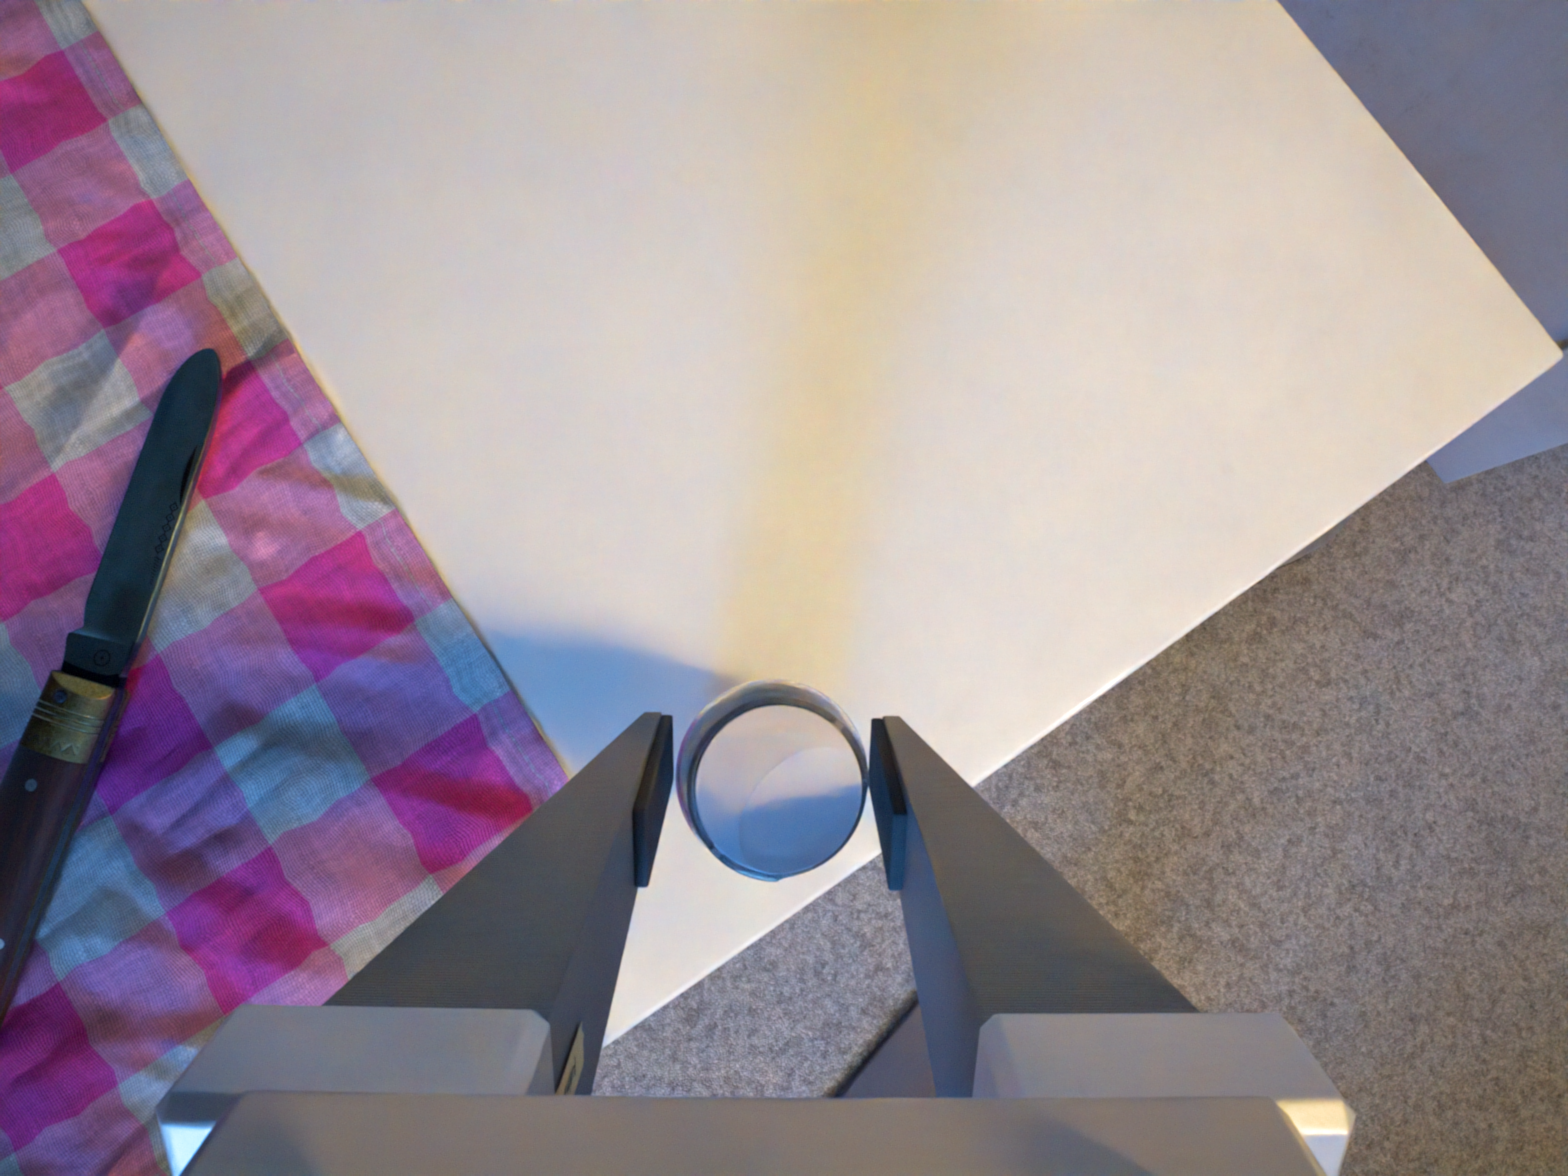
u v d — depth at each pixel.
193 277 0.235
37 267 0.233
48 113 0.241
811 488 0.236
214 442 0.229
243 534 0.225
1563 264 0.657
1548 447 0.741
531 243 0.243
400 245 0.241
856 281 0.247
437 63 0.250
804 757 0.128
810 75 0.256
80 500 0.224
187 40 0.247
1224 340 0.250
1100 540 0.238
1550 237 0.654
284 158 0.243
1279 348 0.251
